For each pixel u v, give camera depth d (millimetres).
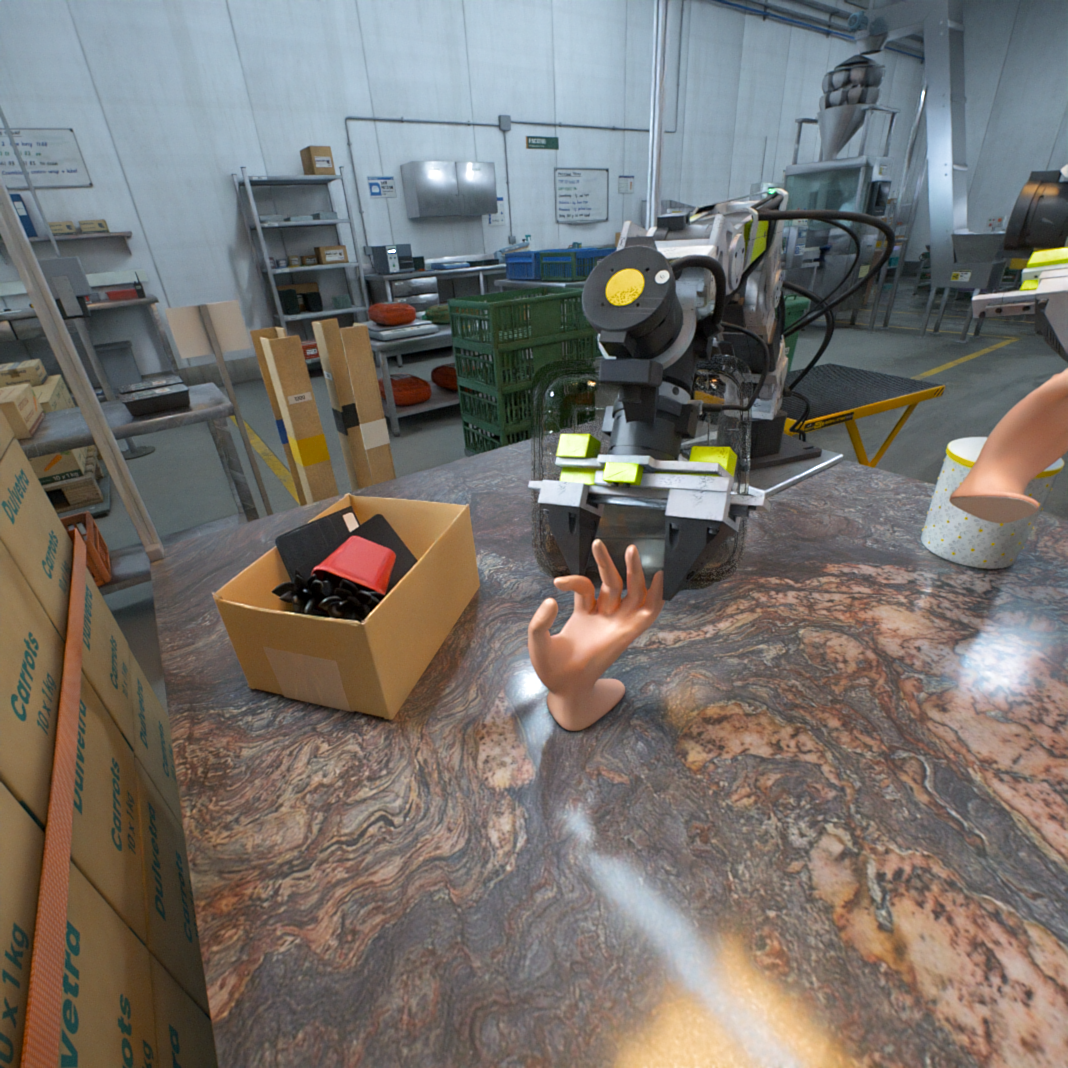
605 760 419
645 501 422
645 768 411
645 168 7444
